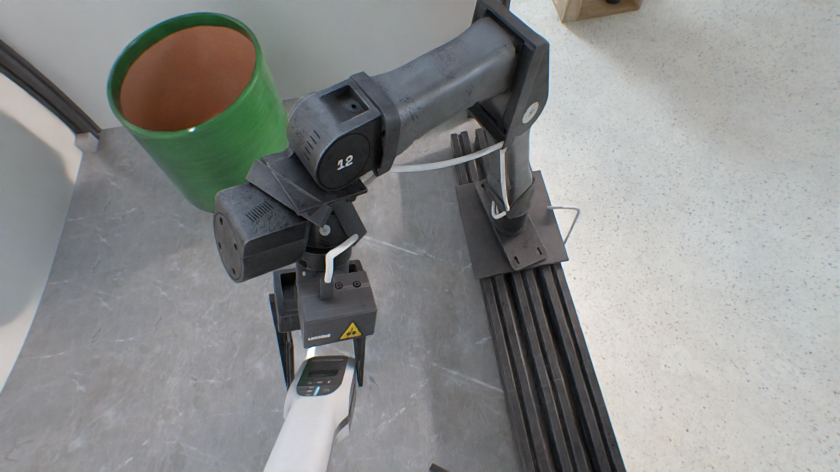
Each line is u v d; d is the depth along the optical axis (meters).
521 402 0.756
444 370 0.816
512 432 0.767
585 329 1.758
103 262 0.938
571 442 0.720
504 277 0.890
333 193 0.407
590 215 1.978
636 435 1.588
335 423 0.417
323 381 0.465
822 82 2.243
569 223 1.964
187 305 0.889
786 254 1.868
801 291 1.800
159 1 0.878
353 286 0.417
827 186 1.998
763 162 2.064
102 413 0.809
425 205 0.970
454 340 0.839
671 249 1.893
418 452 0.759
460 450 0.758
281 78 1.067
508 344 0.799
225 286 0.904
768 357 1.694
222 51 0.870
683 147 2.118
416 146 1.041
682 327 1.748
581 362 0.781
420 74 0.423
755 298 1.791
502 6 0.477
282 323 0.445
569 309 0.816
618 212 1.979
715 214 1.958
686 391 1.647
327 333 0.397
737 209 1.965
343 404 0.438
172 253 0.941
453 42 0.452
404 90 0.408
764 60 2.328
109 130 1.092
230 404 0.804
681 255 1.880
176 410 0.803
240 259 0.376
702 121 2.180
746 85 2.265
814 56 2.316
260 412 0.796
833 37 2.357
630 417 1.614
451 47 0.447
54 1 0.865
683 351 1.709
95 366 0.845
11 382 0.844
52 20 0.890
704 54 2.369
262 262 0.387
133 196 1.007
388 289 0.888
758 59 2.334
